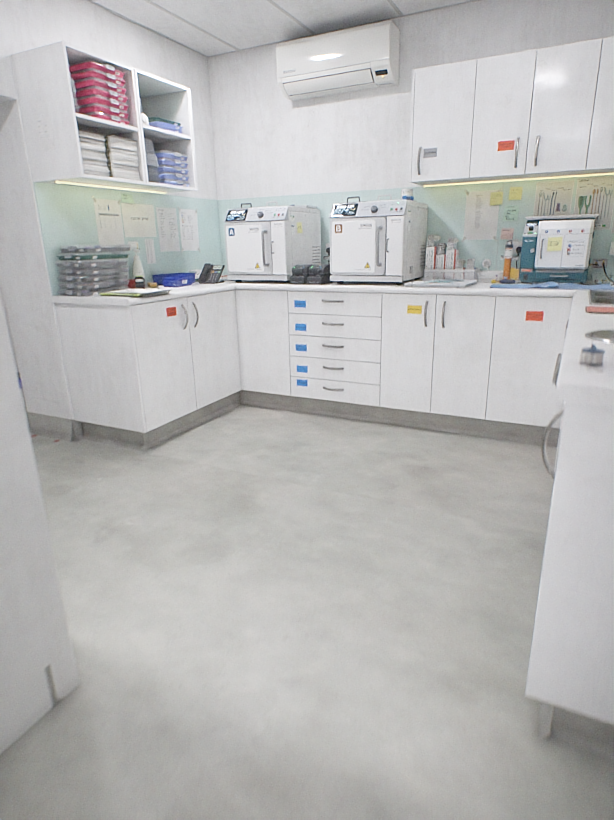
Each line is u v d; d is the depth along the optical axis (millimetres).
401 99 3402
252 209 3492
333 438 3197
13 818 1102
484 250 3435
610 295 2571
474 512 2296
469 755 1216
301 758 1217
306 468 2780
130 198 3404
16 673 1255
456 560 1955
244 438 3228
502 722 1297
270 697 1382
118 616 1697
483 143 2977
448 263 3378
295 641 1575
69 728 1306
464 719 1307
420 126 3098
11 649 1235
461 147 3033
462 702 1355
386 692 1390
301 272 3409
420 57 3284
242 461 2887
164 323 3016
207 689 1411
